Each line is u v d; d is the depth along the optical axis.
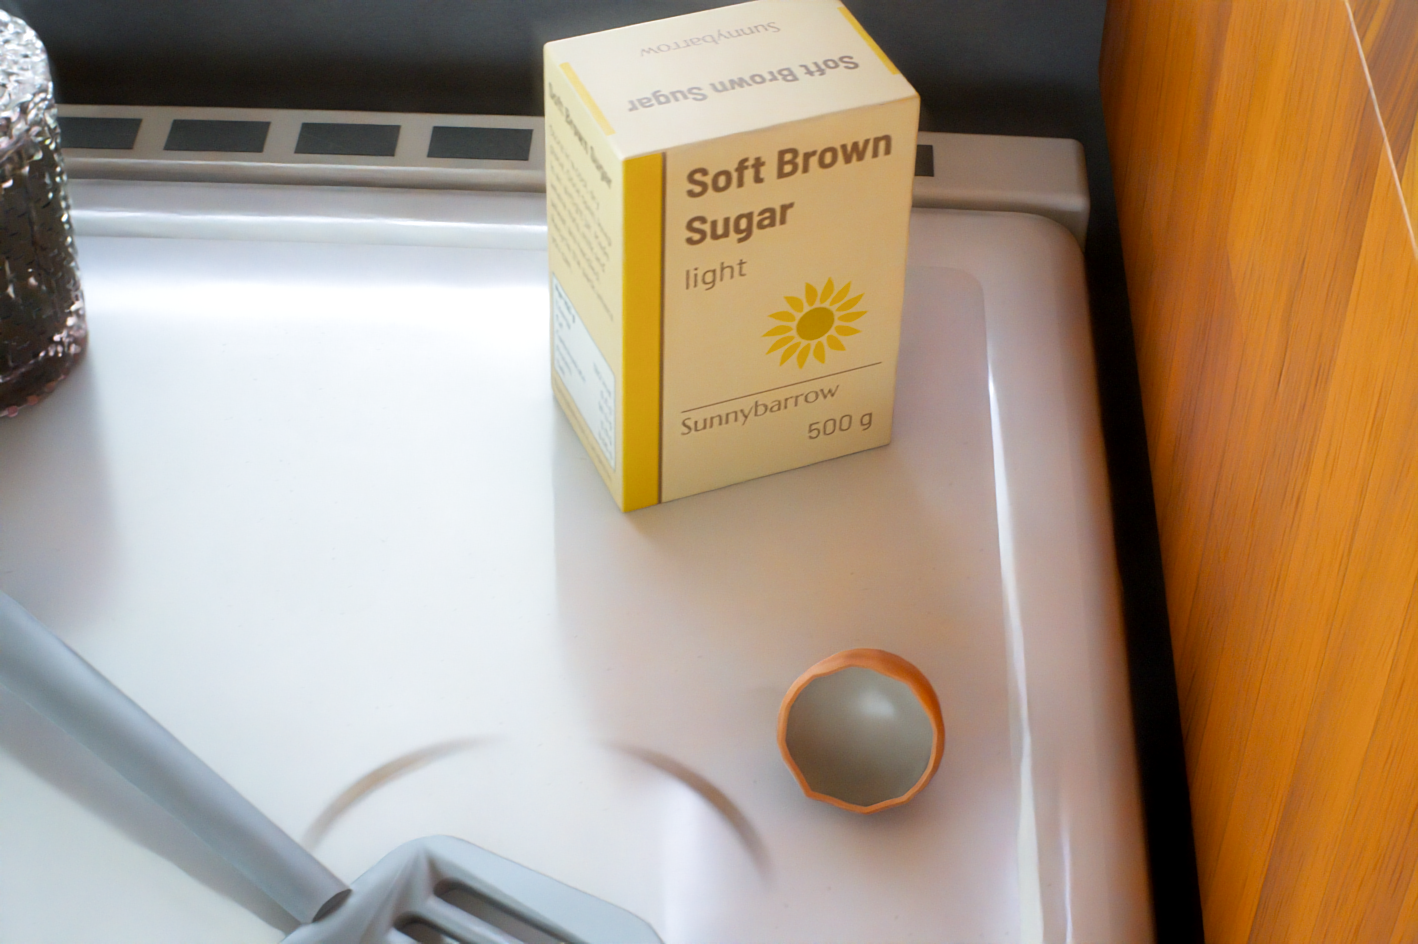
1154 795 1.229
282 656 0.723
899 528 0.767
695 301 0.725
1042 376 0.815
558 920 0.638
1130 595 1.142
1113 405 1.070
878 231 0.735
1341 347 0.543
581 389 0.774
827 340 0.755
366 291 0.842
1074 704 0.714
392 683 0.717
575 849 0.676
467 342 0.824
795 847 0.678
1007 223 0.873
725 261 0.720
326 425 0.794
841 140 0.709
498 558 0.754
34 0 0.955
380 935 0.641
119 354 0.816
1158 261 0.801
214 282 0.843
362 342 0.823
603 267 0.723
